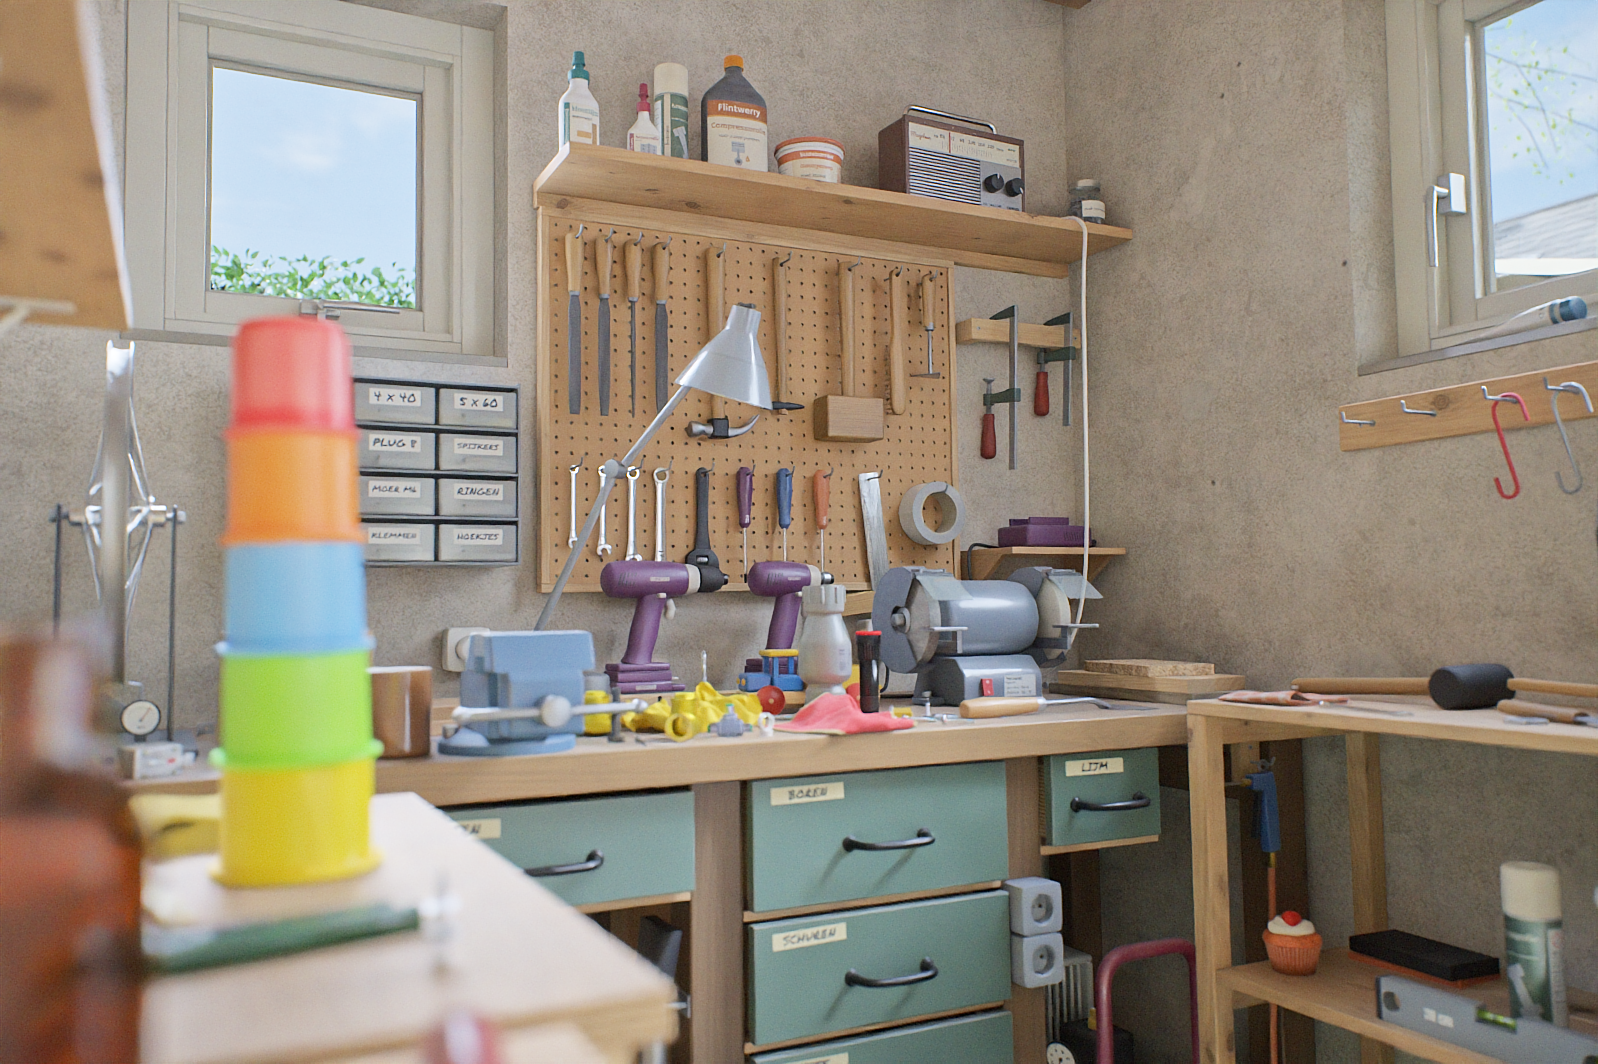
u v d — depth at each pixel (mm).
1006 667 1959
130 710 1438
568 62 2089
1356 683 1732
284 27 1982
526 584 1999
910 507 2251
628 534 2044
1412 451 1830
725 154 2066
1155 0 2329
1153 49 2331
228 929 574
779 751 1496
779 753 1496
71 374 1736
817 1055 1517
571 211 2042
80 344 1743
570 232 2015
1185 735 1782
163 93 1898
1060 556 2402
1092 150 2481
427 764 1314
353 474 797
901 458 2301
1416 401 1803
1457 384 1768
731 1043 1493
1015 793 1700
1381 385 1878
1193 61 2239
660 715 1579
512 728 1267
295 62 2017
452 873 764
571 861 1398
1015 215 2222
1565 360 1634
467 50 2110
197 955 556
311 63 2028
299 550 757
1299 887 1923
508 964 567
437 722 1601
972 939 1626
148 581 1761
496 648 1285
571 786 1381
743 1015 1503
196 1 1928
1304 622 1997
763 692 1803
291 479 760
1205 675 1993
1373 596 1884
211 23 1953
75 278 857
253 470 759
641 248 2068
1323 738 1961
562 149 1889
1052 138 2541
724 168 1971
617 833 1423
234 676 755
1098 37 2472
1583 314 1657
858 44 2348
